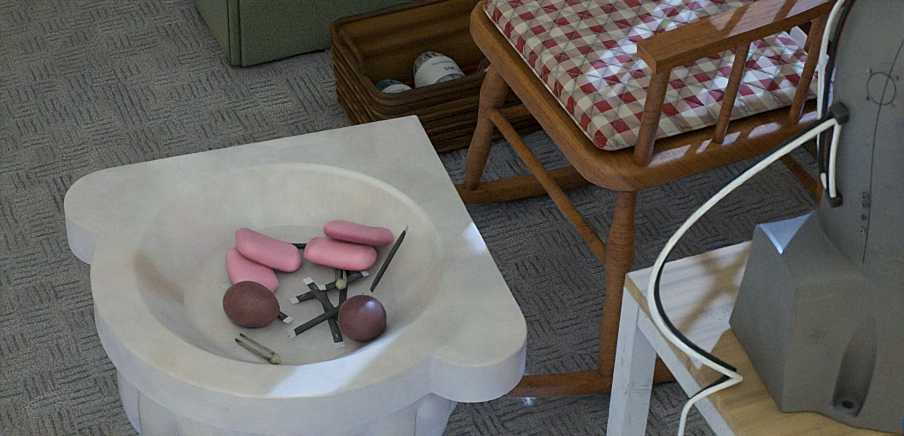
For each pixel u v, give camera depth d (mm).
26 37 3517
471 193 3121
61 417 2777
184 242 2515
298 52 3471
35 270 3022
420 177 2576
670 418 2810
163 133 3305
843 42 1605
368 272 2523
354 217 2570
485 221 3147
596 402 2831
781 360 1756
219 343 2410
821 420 1775
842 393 1785
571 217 2791
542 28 2766
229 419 2281
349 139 2636
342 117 3355
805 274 1708
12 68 3441
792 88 2678
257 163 2589
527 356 2903
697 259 1947
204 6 3523
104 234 2466
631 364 1971
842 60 1601
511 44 2767
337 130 2651
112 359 2369
